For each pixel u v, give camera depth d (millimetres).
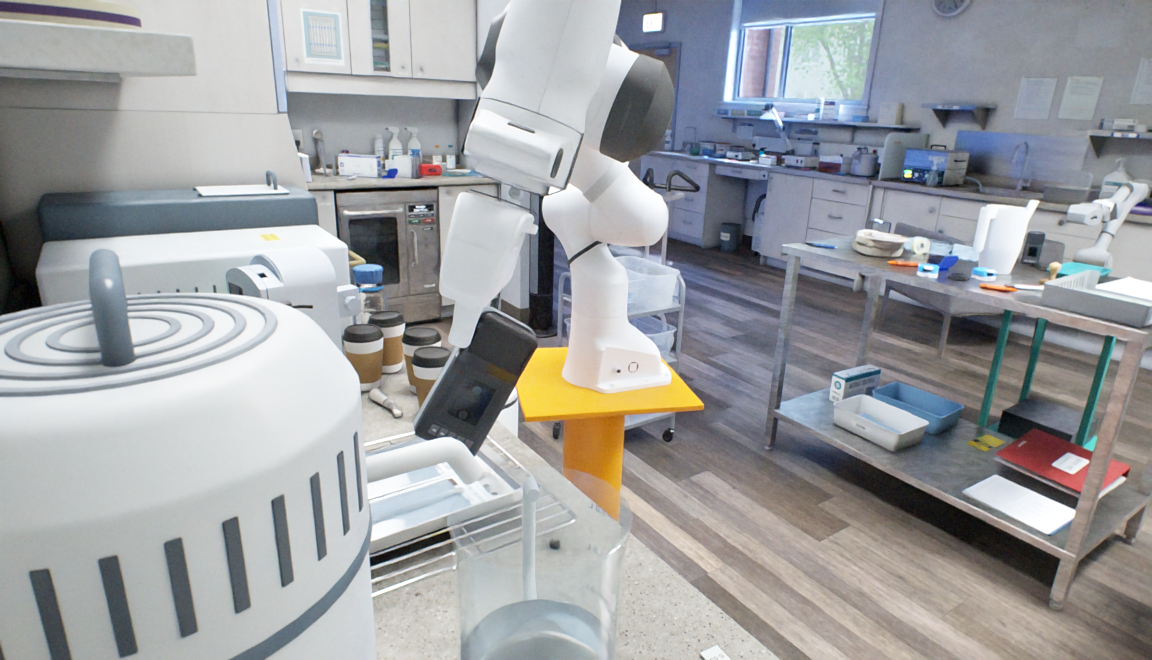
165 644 266
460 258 468
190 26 1435
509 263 572
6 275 1316
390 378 1217
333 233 3841
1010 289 2070
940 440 2644
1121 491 2336
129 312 347
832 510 2503
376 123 4410
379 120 4416
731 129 7233
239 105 1527
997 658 1851
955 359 4129
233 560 275
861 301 5309
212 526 266
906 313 5042
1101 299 1824
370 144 4425
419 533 735
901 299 5369
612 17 524
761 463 2811
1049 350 4371
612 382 1329
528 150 470
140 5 1377
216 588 273
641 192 1205
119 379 268
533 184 535
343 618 346
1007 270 2303
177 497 255
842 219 5580
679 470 2728
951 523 2457
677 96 7830
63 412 247
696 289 5434
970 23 5132
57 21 426
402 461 417
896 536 2366
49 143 1354
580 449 1378
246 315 354
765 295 5352
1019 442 2483
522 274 4308
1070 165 4733
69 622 247
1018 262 2519
